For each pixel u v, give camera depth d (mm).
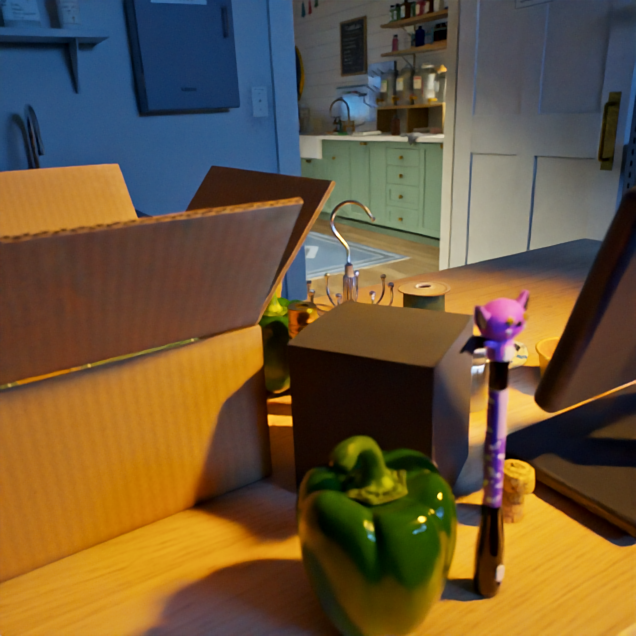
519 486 374
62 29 1844
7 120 1991
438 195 4809
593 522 387
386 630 288
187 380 390
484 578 326
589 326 331
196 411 399
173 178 2317
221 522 403
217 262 327
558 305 787
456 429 414
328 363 377
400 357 357
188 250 307
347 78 6603
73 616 334
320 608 330
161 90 2106
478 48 2724
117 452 377
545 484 417
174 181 2322
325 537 275
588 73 2269
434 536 271
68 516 371
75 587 354
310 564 288
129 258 292
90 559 376
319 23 6862
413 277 949
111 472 378
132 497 391
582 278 896
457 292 862
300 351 384
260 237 326
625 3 2092
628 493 388
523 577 345
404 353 361
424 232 5039
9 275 265
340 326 406
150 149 2245
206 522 404
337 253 4989
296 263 2679
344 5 6385
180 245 301
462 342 400
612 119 2209
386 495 287
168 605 338
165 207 2331
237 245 323
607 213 2302
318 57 7022
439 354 356
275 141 2489
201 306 357
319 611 328
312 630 317
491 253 2898
